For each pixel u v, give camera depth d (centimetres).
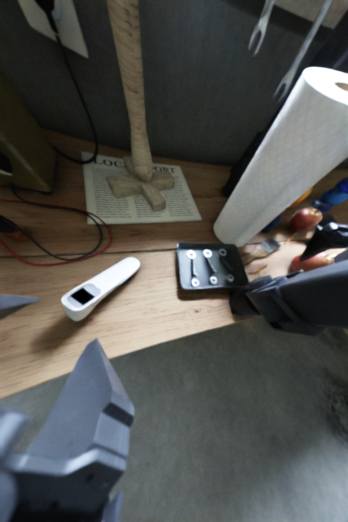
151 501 72.4
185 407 86.2
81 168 36.7
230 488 79.2
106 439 7.5
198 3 31.6
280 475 85.7
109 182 32.3
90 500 7.2
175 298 26.5
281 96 40.3
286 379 106.6
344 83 19.6
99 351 11.9
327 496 87.9
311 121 17.3
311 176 20.6
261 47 37.1
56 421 8.9
